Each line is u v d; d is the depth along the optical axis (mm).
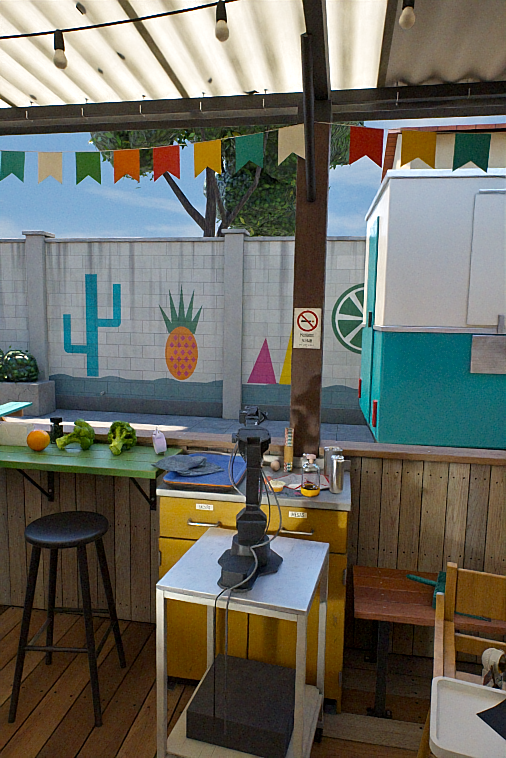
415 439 4340
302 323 2407
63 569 2789
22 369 8078
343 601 2066
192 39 2217
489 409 4240
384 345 4283
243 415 1899
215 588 1593
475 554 2406
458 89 2520
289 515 2064
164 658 1639
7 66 2525
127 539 2706
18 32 2243
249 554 1698
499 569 2396
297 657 1506
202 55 2348
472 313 4145
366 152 2283
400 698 2241
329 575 2064
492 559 2396
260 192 10479
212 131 8946
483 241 4073
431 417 4303
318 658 1961
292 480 2220
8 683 2286
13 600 2866
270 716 1702
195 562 1757
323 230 2347
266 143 9792
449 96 2531
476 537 2397
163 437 2442
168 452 2504
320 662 1961
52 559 2271
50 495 2731
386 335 4270
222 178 11161
